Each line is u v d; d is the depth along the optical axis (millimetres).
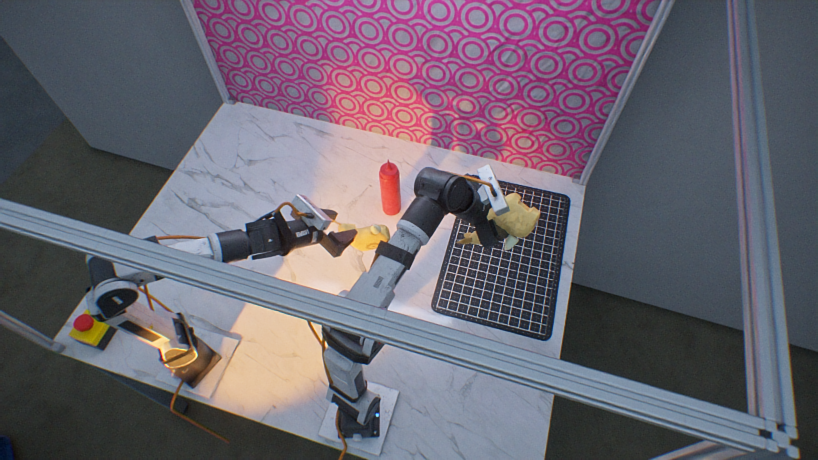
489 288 1250
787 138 1199
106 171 2383
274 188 1428
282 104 1562
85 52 1837
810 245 1457
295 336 1189
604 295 2017
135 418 1774
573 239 1329
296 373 1142
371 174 1453
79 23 1711
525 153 1416
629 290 1958
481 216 889
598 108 1214
